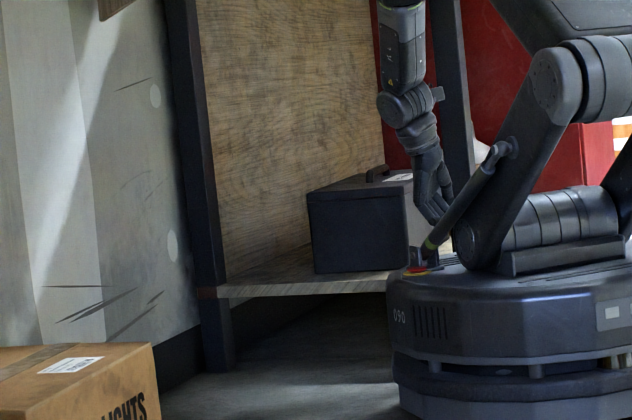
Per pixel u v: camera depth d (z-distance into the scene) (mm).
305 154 3284
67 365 1777
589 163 3748
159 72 2676
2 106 2147
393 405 2319
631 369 1948
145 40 2628
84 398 1688
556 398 1929
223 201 2816
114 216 2470
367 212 2675
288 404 2407
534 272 2051
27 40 2226
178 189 2724
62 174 2306
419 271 2175
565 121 1776
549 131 1791
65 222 2306
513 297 1928
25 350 1920
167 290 2651
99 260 2408
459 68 2462
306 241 3254
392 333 2132
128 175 2530
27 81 2219
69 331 2296
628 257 2110
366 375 2572
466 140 2476
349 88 3627
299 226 3217
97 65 2444
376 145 3818
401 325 2090
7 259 2134
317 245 2716
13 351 1924
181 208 2732
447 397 2008
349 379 2554
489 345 1951
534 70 1798
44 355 1861
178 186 2725
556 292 1918
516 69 3708
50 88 2286
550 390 1928
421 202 2141
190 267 2754
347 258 2700
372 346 2838
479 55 3741
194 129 2677
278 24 3170
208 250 2702
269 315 3120
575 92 1740
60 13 2331
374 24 3842
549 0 1858
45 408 1589
